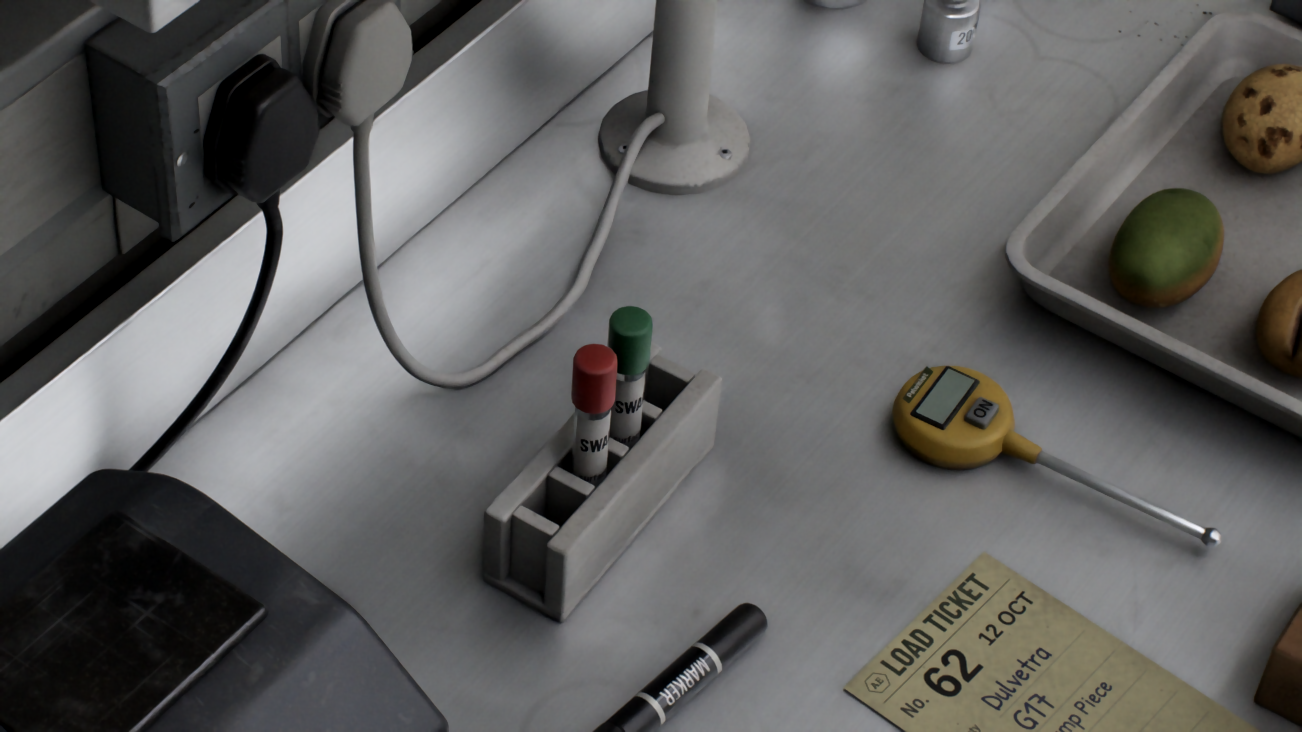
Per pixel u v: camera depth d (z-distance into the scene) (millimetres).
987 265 1333
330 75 1076
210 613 979
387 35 1083
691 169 1368
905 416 1236
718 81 1431
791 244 1342
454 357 1282
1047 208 1320
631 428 1179
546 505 1181
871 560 1197
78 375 1146
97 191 1088
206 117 1043
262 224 1214
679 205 1361
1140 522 1215
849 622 1171
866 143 1397
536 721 1131
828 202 1365
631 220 1353
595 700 1139
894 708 1137
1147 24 1471
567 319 1302
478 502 1218
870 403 1265
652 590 1183
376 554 1195
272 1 1047
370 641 996
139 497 1023
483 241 1340
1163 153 1391
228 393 1261
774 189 1371
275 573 1002
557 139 1396
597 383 1120
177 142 1035
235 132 1039
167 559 997
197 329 1210
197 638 971
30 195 1049
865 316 1306
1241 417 1262
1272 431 1256
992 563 1195
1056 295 1280
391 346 1215
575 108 1414
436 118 1302
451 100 1306
